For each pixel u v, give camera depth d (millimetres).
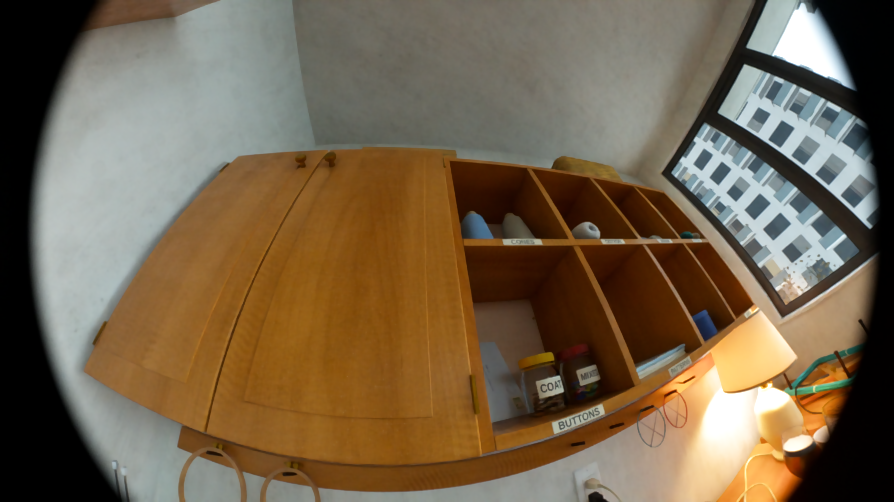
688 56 747
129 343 119
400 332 243
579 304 387
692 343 297
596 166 801
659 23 651
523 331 525
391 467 281
